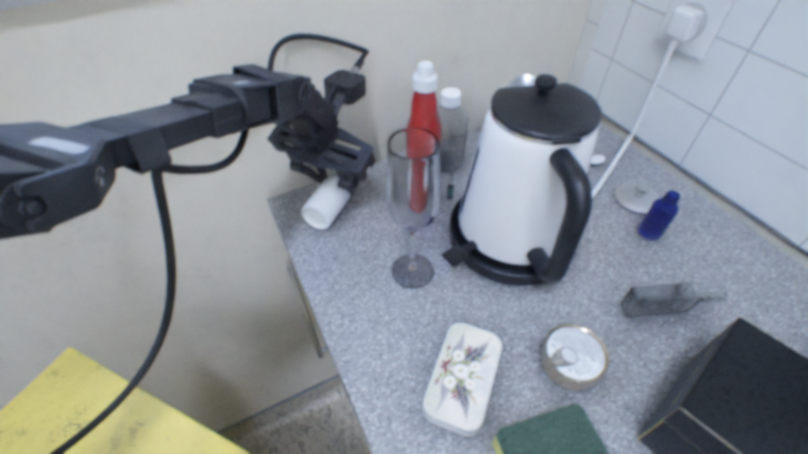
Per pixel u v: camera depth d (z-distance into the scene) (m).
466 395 0.446
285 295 0.932
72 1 0.443
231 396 1.109
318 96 0.485
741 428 0.353
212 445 0.440
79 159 0.232
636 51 0.717
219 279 0.807
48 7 0.437
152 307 0.777
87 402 0.471
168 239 0.338
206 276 0.787
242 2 0.515
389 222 0.643
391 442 0.436
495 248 0.540
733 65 0.594
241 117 0.378
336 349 0.505
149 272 0.721
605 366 0.460
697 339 0.508
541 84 0.448
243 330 0.946
